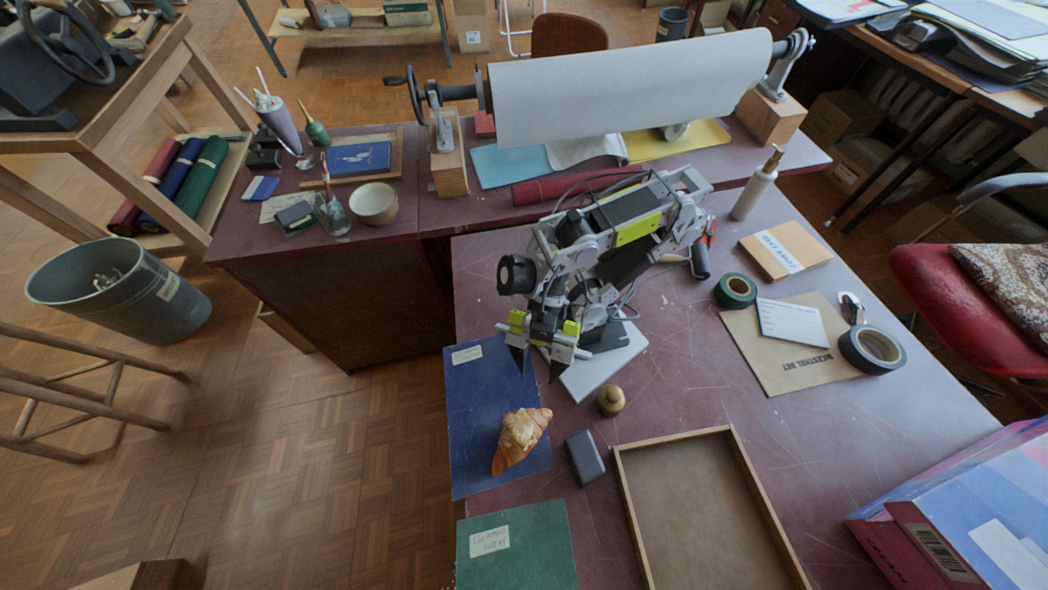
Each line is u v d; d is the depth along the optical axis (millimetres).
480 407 748
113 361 1399
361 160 1144
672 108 1109
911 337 855
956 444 730
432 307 1328
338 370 1603
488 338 839
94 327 1722
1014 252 1226
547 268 518
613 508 652
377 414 1495
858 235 2079
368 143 1195
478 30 3213
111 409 1319
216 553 1255
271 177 1110
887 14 1803
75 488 1374
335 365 1616
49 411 1522
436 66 3194
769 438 724
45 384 1370
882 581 612
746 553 617
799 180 2349
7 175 1409
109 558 1262
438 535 1267
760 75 1101
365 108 2797
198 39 3280
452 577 1205
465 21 3150
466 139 1256
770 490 674
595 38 1562
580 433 672
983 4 1658
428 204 1069
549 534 628
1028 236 1744
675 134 1229
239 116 2131
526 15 3823
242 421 1485
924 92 2297
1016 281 1158
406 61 3229
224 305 1789
